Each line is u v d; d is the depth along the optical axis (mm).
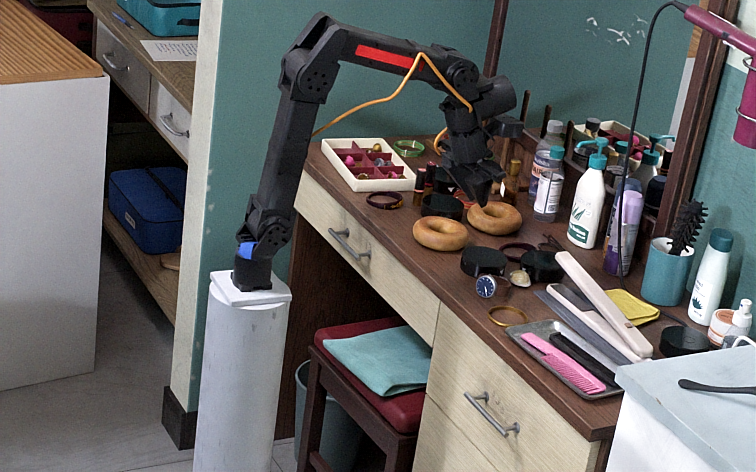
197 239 2936
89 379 3350
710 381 1971
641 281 2518
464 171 2377
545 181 2662
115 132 4120
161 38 3474
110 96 4545
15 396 3243
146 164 4052
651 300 2440
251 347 2259
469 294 2383
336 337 2797
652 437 1944
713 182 2448
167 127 3172
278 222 2215
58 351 3296
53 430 3140
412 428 2584
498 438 2303
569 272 2353
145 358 3470
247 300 2230
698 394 1933
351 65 2895
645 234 2574
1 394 3243
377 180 2717
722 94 2407
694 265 2512
